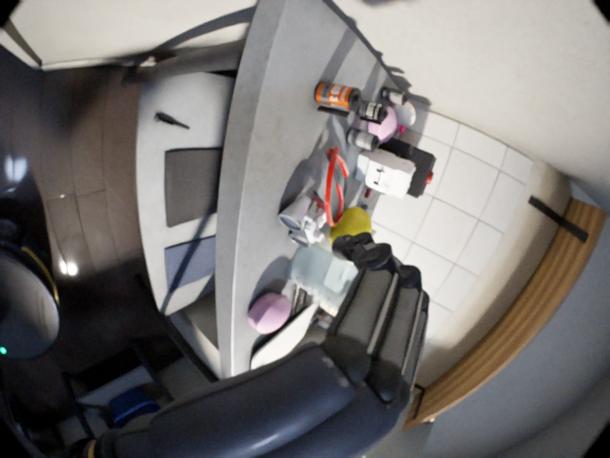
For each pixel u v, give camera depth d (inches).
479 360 18.86
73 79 13.57
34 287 11.85
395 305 2.95
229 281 9.69
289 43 5.79
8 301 7.32
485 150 17.76
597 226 6.90
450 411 25.69
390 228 26.37
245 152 7.08
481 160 18.37
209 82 23.16
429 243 23.94
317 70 7.54
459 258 22.10
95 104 18.72
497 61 5.49
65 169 18.49
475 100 11.74
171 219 27.83
